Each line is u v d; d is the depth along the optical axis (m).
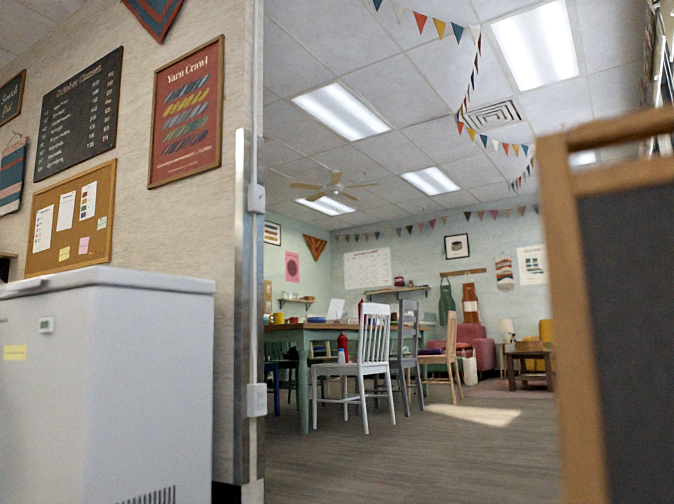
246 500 1.648
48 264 2.631
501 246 7.419
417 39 3.445
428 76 3.942
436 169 6.103
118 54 2.548
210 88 2.063
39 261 2.698
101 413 1.275
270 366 3.953
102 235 2.360
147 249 2.149
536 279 7.052
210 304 1.674
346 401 3.167
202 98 2.083
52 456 1.304
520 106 4.489
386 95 4.231
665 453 0.471
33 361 1.443
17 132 3.202
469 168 6.114
